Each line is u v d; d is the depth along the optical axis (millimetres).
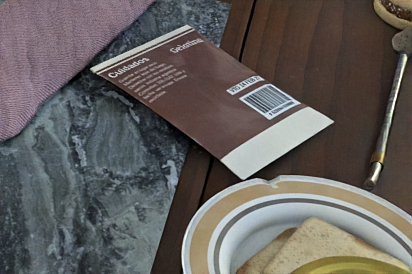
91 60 650
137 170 581
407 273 375
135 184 571
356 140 639
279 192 558
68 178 566
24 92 605
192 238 518
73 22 671
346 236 539
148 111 625
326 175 607
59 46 647
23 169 566
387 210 560
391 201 599
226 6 735
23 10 670
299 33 726
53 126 599
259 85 651
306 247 527
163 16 711
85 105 619
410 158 634
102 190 563
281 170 604
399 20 747
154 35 691
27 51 638
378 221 554
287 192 559
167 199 566
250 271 512
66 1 689
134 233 541
